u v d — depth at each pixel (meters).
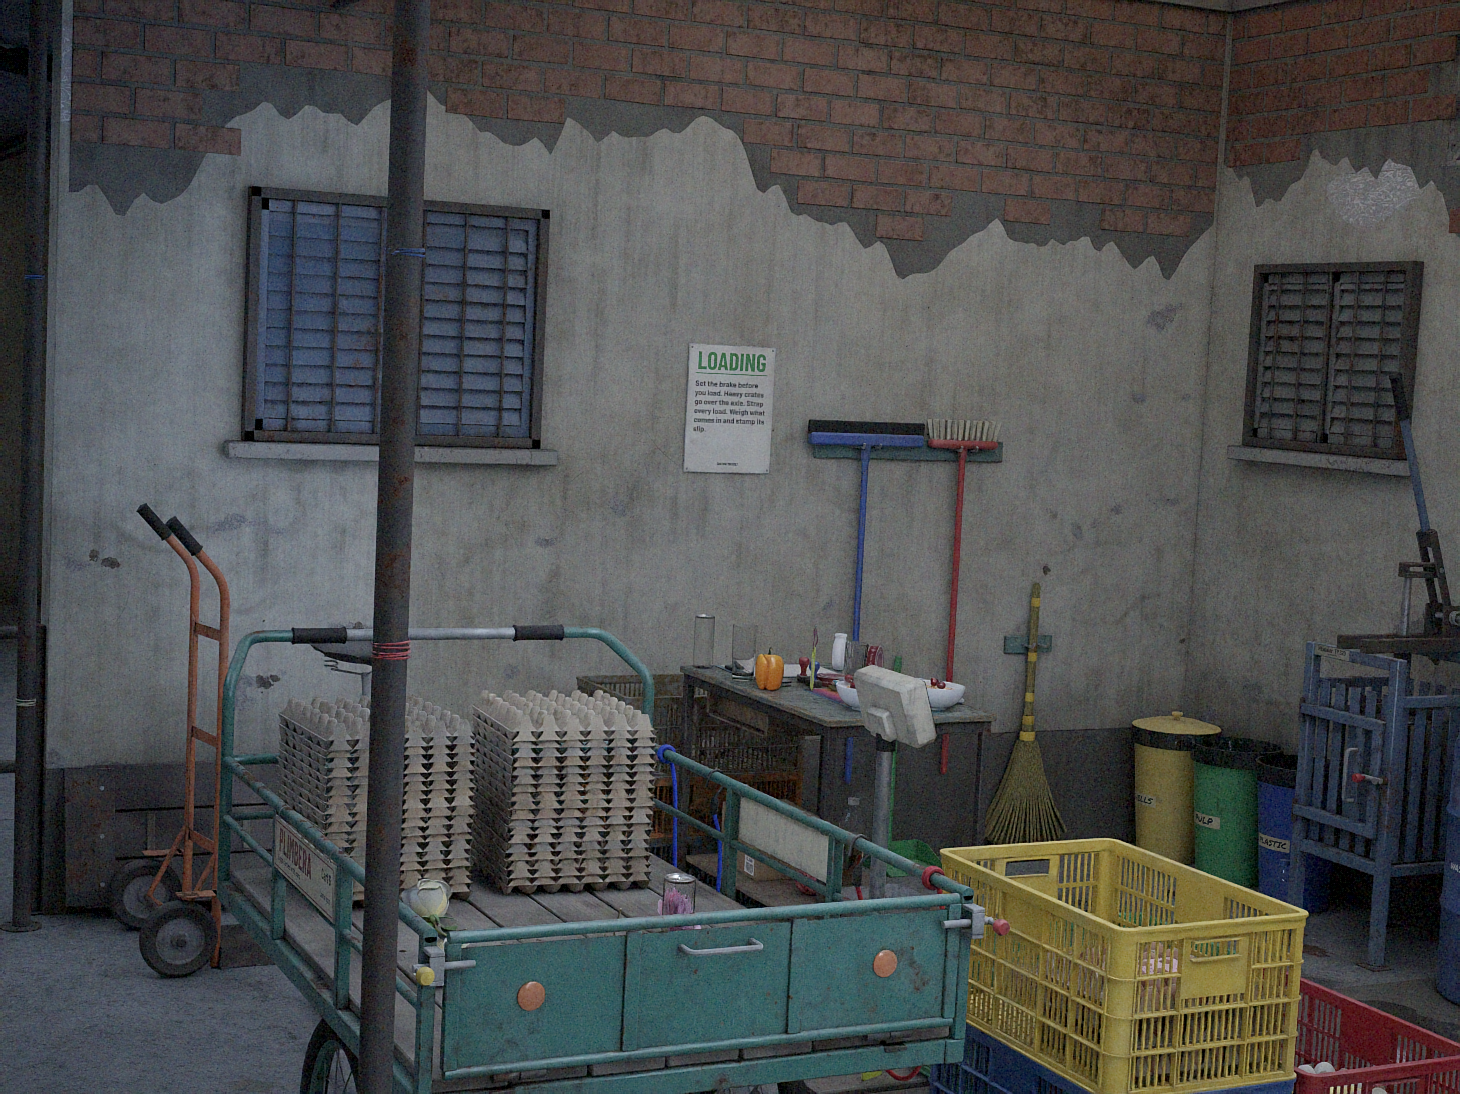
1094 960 3.704
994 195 7.174
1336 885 7.022
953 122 7.074
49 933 5.885
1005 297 7.235
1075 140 7.289
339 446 6.217
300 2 6.103
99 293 5.948
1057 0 7.199
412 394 2.835
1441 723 6.256
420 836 4.365
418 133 2.800
